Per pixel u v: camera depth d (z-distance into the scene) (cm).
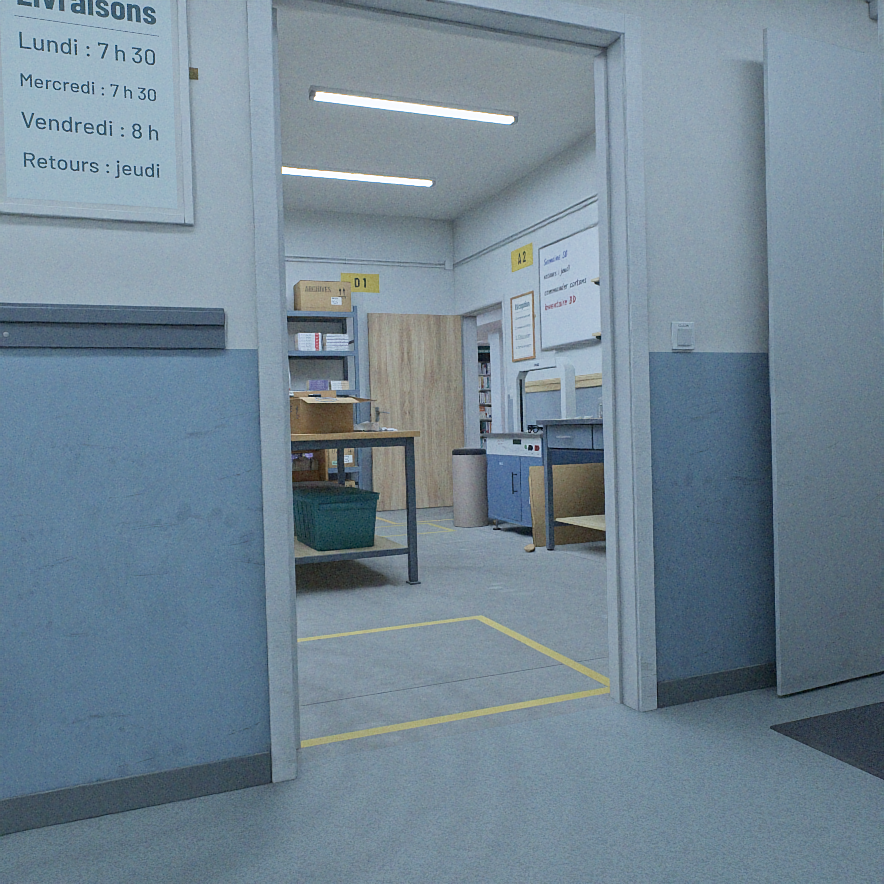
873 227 273.3
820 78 261.7
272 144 204.8
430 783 203.1
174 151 196.2
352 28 450.5
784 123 254.7
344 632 353.6
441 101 556.6
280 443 206.0
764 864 162.3
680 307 253.9
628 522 249.9
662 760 212.7
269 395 204.9
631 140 245.2
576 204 648.7
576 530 587.2
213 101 200.5
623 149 245.8
